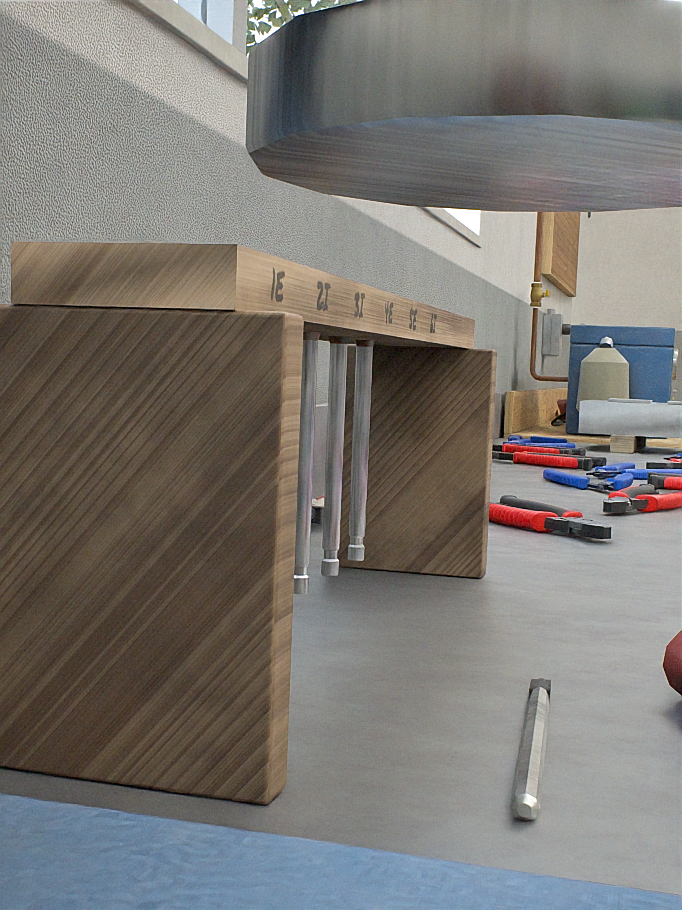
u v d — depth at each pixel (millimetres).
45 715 354
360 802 344
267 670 334
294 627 571
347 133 77
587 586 716
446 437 723
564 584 719
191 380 334
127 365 339
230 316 330
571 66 69
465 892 172
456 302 1950
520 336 2808
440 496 727
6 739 358
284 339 327
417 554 733
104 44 722
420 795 352
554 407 3464
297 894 169
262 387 329
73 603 349
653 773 380
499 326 2455
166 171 820
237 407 331
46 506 349
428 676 489
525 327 2894
